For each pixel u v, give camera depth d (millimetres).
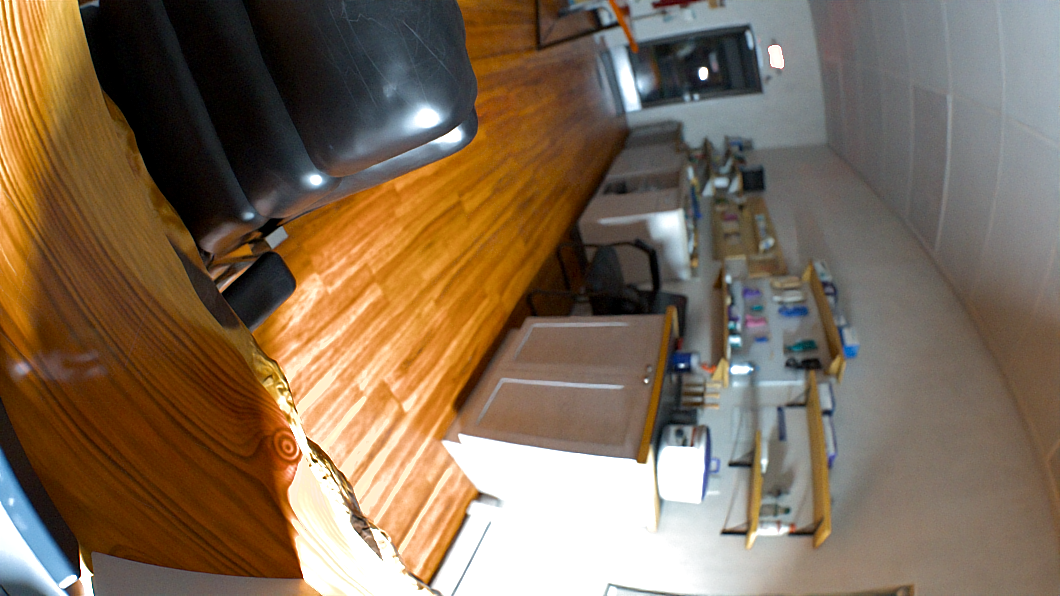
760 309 2284
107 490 160
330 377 1177
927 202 1857
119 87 303
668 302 2472
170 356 237
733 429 1689
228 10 245
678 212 2580
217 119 313
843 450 1308
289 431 336
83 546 121
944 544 680
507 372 1778
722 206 3510
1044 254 638
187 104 304
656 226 2711
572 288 3051
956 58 1048
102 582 107
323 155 311
